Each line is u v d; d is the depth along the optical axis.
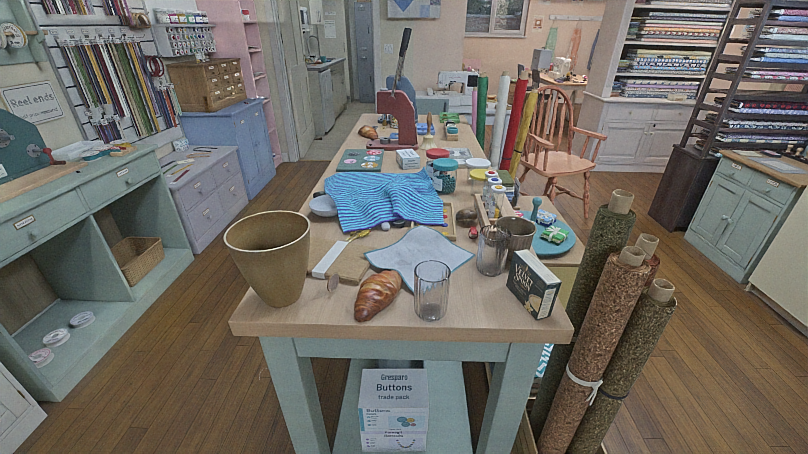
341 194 1.081
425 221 0.957
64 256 1.677
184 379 1.536
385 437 1.038
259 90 3.592
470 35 6.850
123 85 2.155
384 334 0.647
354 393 1.253
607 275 0.618
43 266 1.713
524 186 3.475
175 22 2.551
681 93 3.558
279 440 1.314
